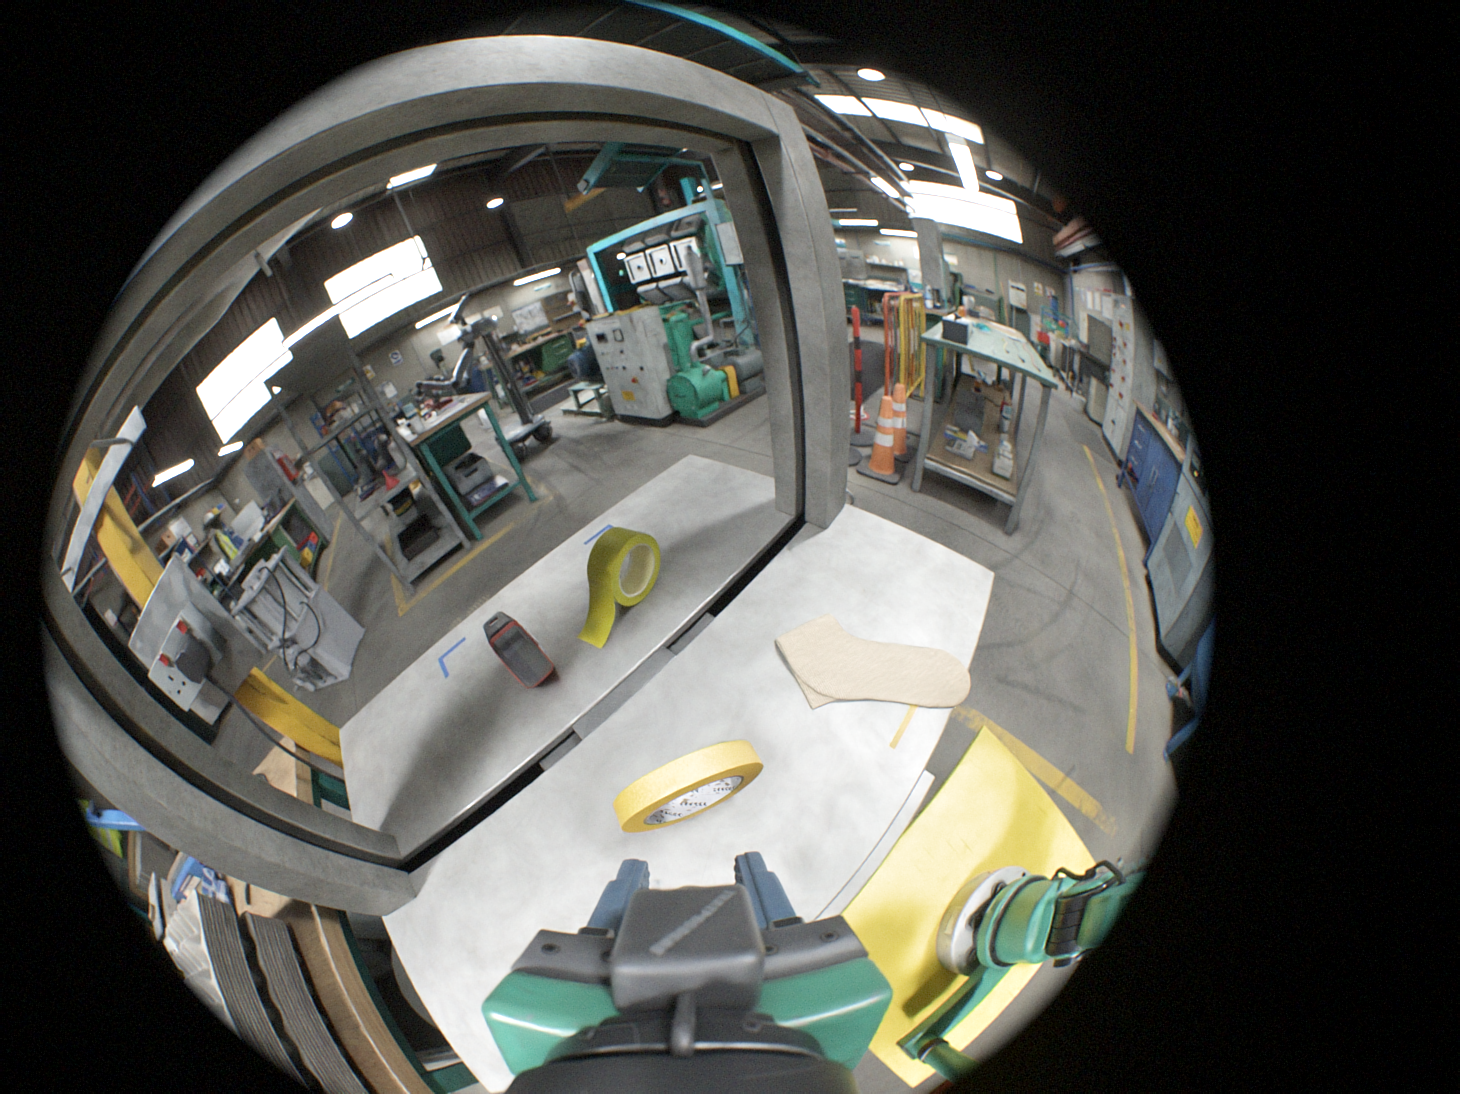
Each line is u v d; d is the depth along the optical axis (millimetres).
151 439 2000
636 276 3287
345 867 206
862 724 281
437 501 2076
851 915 242
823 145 2460
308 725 413
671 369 2555
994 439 1304
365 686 1741
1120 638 480
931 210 2609
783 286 276
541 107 64
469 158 3040
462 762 376
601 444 2929
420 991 171
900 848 272
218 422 3417
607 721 368
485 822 317
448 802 342
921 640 308
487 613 548
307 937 168
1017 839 185
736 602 425
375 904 221
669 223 2499
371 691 1696
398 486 1880
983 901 146
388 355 5373
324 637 1750
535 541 2165
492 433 4486
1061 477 1151
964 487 1424
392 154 57
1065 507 1022
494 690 439
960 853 226
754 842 246
